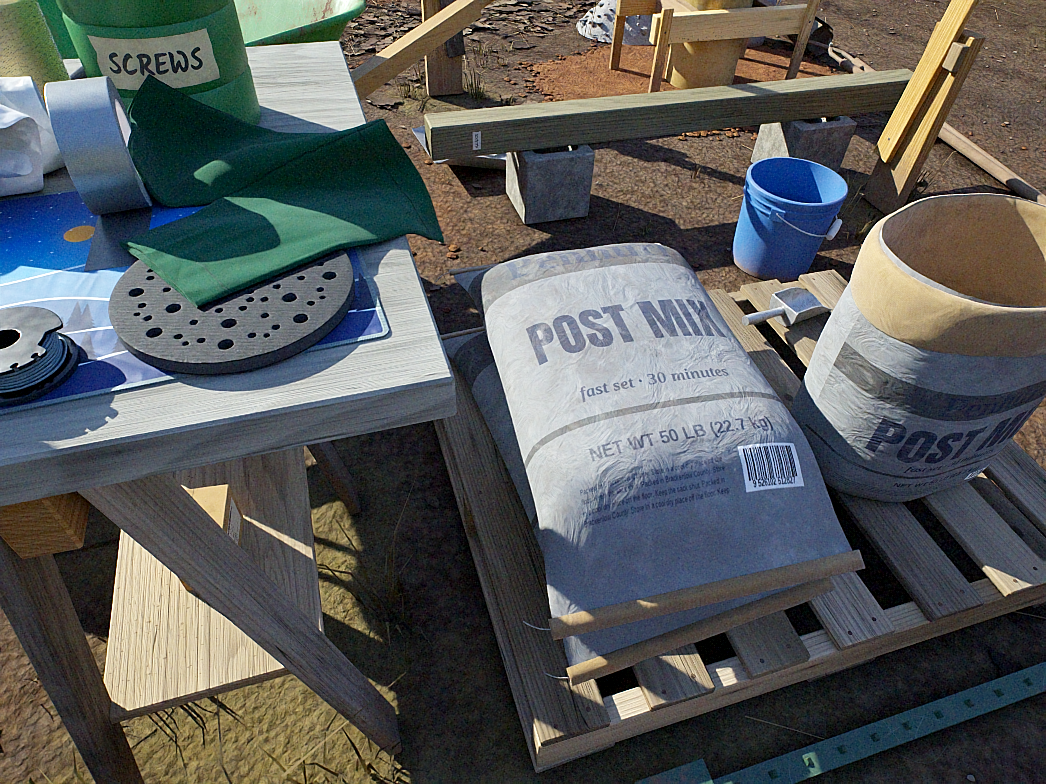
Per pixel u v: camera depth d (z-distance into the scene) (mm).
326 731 905
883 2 3558
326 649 776
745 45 2869
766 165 1764
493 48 2905
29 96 544
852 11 3431
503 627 1073
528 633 959
